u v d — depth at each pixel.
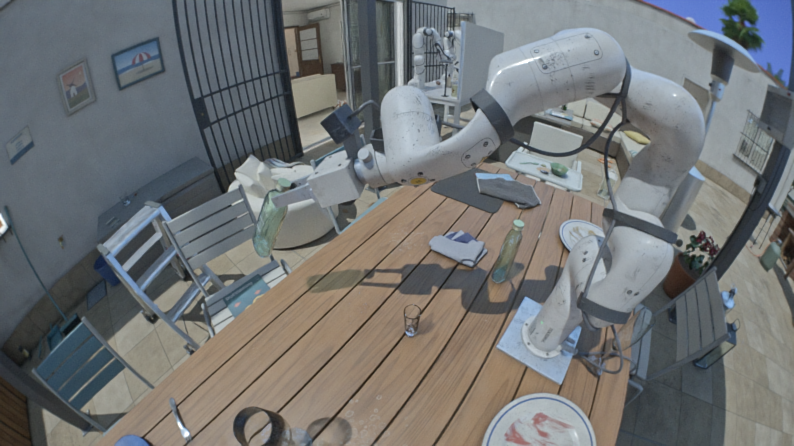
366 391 0.515
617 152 3.359
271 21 2.114
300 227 1.812
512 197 1.034
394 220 0.966
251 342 0.593
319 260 0.818
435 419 0.465
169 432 0.373
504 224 0.942
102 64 0.991
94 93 1.049
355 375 0.543
